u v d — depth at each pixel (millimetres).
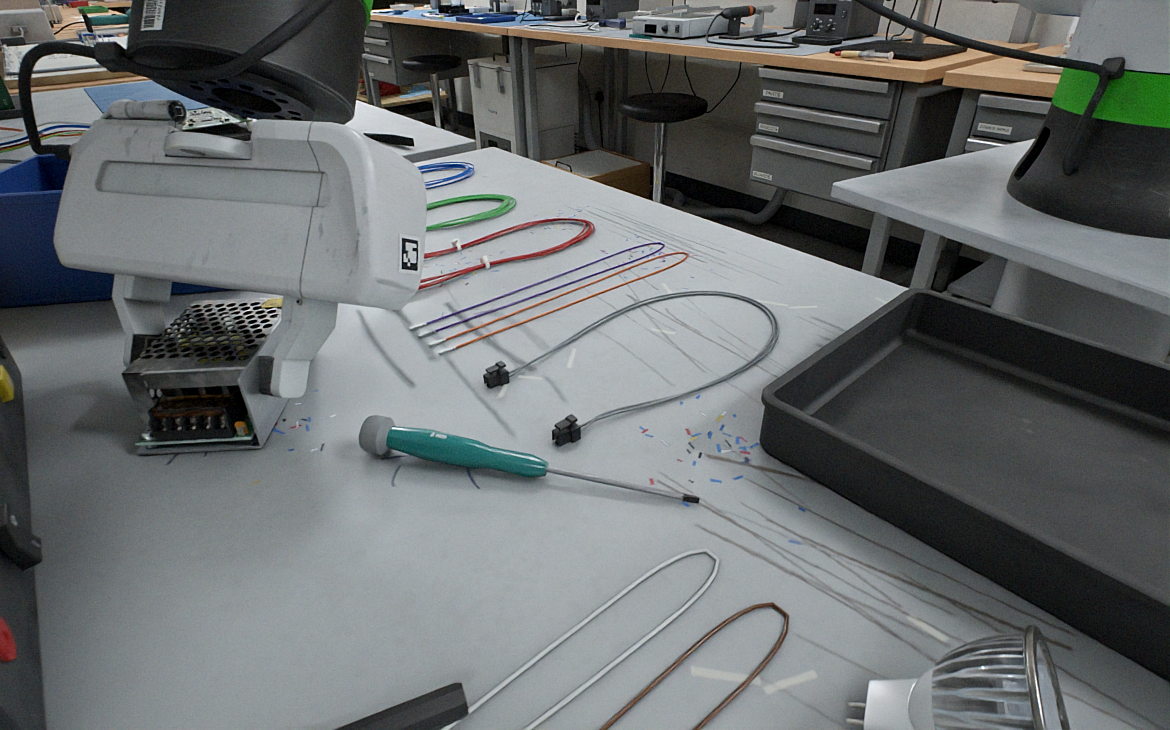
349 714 190
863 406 307
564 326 388
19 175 454
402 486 272
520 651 206
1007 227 434
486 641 209
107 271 317
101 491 274
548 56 3266
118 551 245
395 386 337
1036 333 316
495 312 405
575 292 427
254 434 302
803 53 1778
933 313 351
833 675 196
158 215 304
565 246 488
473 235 521
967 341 342
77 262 321
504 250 492
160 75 278
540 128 3195
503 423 308
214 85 296
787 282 432
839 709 187
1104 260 385
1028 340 320
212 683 199
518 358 356
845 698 190
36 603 222
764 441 280
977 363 337
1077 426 290
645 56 3074
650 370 344
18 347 382
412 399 326
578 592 224
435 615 218
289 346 287
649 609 218
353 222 265
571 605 220
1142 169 408
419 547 243
